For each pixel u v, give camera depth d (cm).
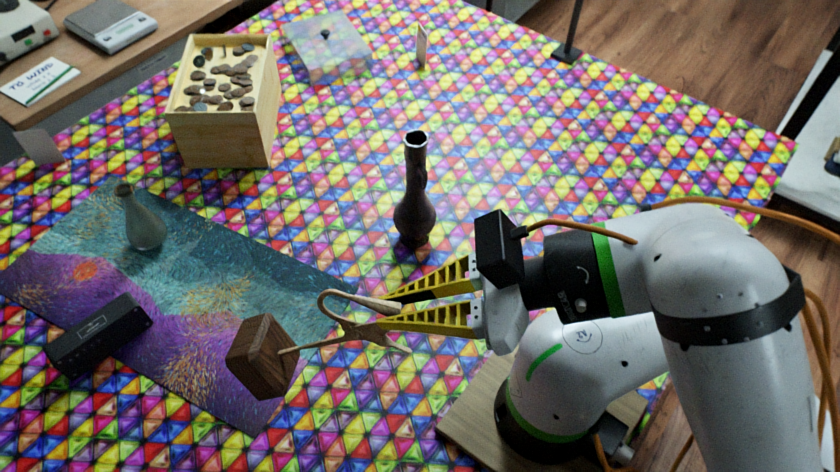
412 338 102.8
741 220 119.3
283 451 91.0
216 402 95.2
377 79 145.0
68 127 145.6
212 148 122.2
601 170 127.3
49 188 122.7
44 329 103.2
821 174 219.5
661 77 289.2
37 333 102.7
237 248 113.6
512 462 88.7
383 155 129.4
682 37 309.2
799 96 246.1
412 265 112.0
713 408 47.7
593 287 60.2
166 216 118.2
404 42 154.1
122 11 154.5
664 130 135.0
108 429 92.8
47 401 95.4
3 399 95.5
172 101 117.7
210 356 100.1
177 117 115.6
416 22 159.6
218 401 95.3
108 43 147.2
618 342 73.1
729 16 321.1
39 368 98.8
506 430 89.2
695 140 133.1
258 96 118.2
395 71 146.9
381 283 109.5
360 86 143.3
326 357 100.5
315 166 127.2
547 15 320.1
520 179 125.5
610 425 85.1
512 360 98.6
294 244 114.7
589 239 61.6
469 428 91.7
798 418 46.3
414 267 111.7
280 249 113.9
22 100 137.6
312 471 89.2
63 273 109.8
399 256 113.2
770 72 292.3
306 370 99.0
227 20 205.4
